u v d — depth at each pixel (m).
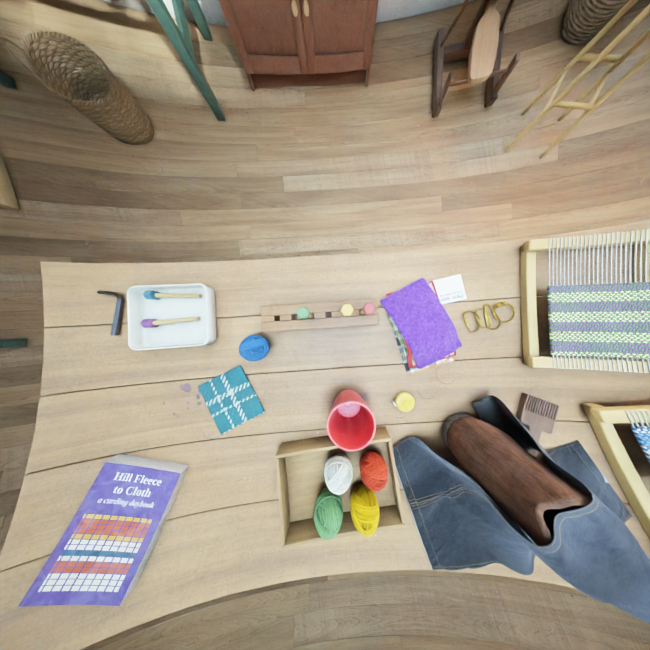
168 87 1.218
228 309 0.423
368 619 1.096
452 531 0.402
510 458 0.286
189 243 1.180
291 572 0.400
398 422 0.414
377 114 1.223
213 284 0.425
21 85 1.208
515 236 1.193
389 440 0.373
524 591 1.108
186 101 1.216
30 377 1.141
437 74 1.180
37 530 0.404
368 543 0.403
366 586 1.101
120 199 1.188
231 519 0.404
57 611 0.399
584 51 1.022
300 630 1.093
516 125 1.221
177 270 0.426
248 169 1.203
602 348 0.390
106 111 1.064
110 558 0.384
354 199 1.199
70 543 0.386
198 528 0.403
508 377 0.420
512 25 1.242
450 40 1.239
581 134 1.218
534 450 0.400
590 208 1.201
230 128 1.213
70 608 0.399
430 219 1.196
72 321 0.420
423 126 1.221
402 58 1.235
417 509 0.393
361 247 1.186
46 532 0.404
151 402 0.413
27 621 0.399
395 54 1.236
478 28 1.078
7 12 1.220
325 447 0.372
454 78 1.232
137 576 0.393
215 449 0.409
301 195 1.199
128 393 0.414
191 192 1.194
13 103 1.203
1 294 1.160
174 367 0.416
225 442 0.410
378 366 0.419
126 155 1.200
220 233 1.184
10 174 1.188
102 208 1.185
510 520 0.312
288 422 0.412
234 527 0.403
